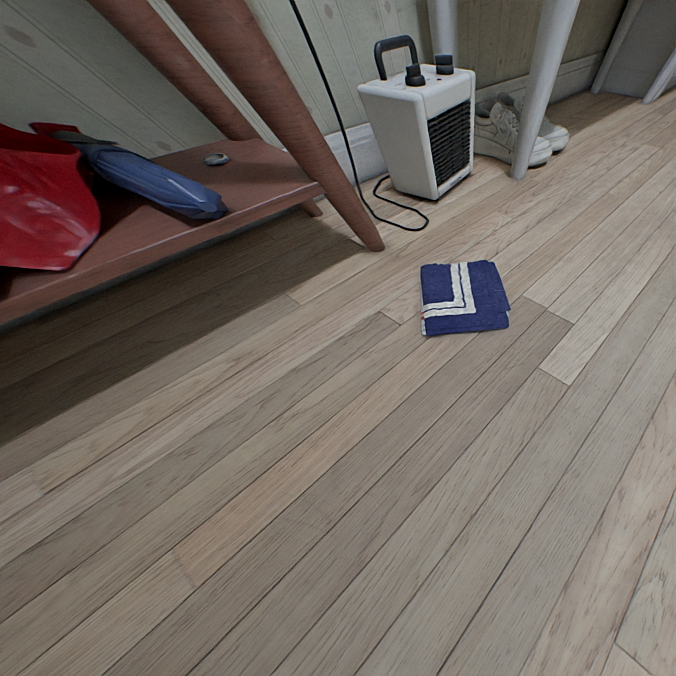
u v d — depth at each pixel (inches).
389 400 11.24
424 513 9.00
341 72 15.34
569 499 9.31
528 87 15.57
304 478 9.53
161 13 9.88
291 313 13.82
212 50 6.23
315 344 12.76
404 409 11.03
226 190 9.95
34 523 8.66
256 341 12.80
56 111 9.80
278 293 14.60
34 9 8.27
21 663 6.98
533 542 8.61
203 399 11.12
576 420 10.90
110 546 8.36
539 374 12.06
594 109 33.19
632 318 14.04
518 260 16.55
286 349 12.57
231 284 14.95
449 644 7.31
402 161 16.71
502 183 22.05
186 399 11.11
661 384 11.89
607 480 9.67
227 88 12.52
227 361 12.16
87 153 7.88
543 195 21.08
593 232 18.36
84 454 9.85
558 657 7.21
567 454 10.15
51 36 8.75
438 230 18.17
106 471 9.54
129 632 7.32
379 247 16.30
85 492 9.17
